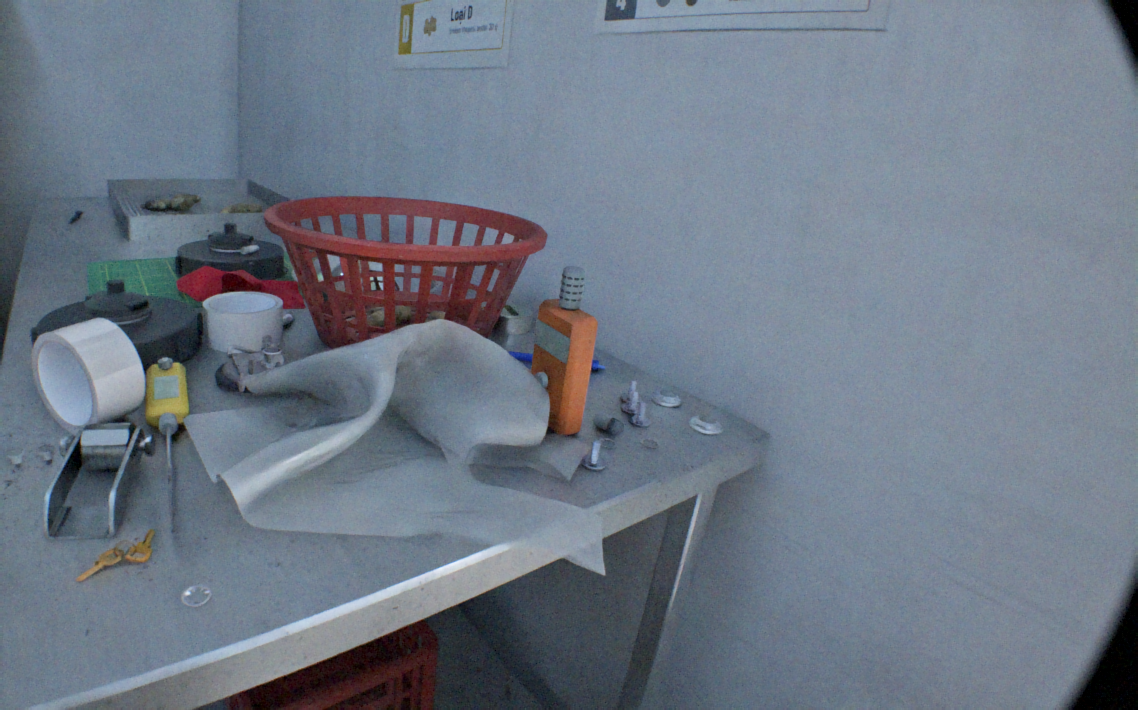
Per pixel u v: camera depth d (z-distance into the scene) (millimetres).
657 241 780
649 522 846
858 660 611
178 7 2135
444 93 1146
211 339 707
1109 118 390
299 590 371
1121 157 387
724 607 754
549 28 894
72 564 362
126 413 518
